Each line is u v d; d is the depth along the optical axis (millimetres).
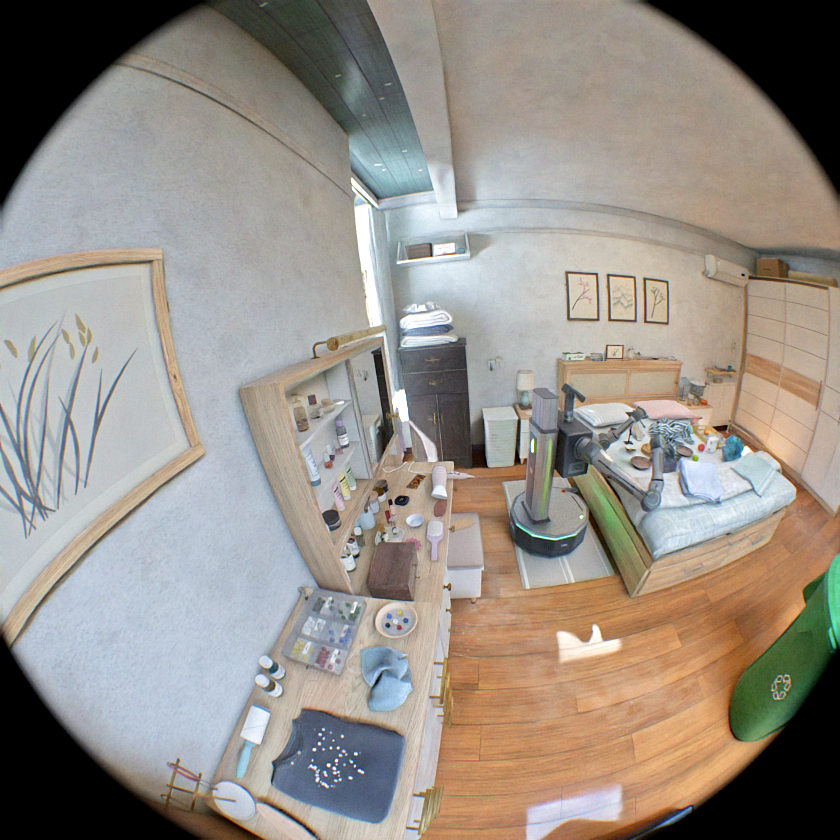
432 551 1065
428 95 645
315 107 767
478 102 805
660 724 466
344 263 1299
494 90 695
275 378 669
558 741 631
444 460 3002
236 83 304
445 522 1237
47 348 143
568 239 2344
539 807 306
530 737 695
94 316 229
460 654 1218
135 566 288
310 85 631
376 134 1222
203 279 486
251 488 660
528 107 799
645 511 1147
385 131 1201
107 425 274
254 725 322
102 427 264
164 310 377
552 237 2368
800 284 864
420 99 671
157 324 372
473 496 2568
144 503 343
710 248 1918
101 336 251
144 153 197
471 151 1339
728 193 835
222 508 548
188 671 301
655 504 1072
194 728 218
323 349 1106
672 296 2316
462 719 857
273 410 636
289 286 849
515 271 2571
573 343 2755
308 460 840
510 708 871
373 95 819
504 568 1755
